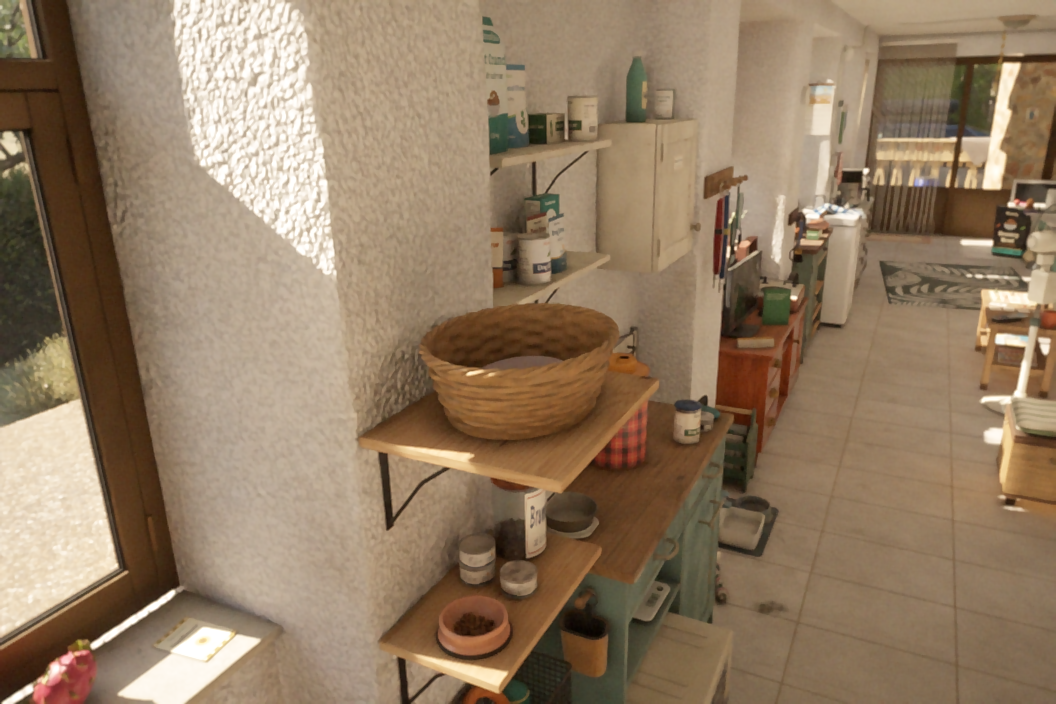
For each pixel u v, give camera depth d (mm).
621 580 1696
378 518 1254
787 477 3767
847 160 7843
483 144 1397
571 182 2332
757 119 4502
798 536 3273
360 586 1261
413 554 1364
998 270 7744
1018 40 8567
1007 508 3452
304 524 1279
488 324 1367
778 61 4359
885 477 3746
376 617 1286
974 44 8760
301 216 1083
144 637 1362
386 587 1301
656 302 3002
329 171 1047
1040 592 2883
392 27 1126
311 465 1228
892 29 7994
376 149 1130
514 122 1776
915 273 7696
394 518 1264
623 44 2563
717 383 3799
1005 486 3430
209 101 1098
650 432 2367
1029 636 2657
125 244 1275
